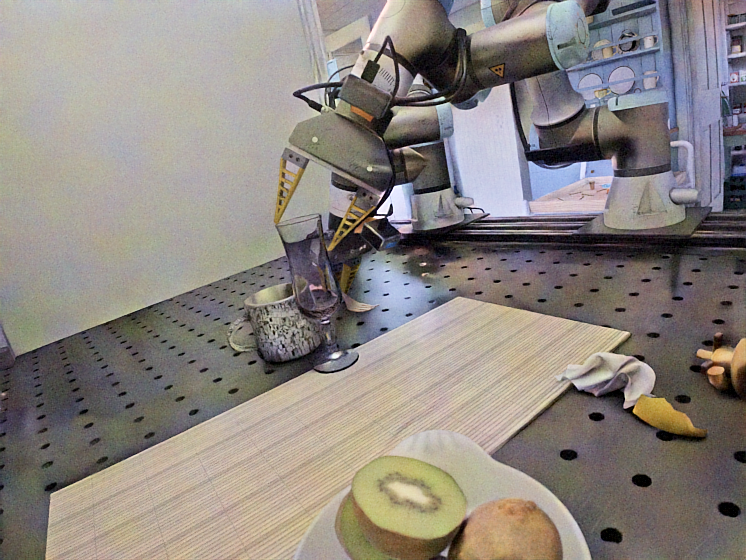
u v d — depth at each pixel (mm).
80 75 866
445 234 922
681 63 2652
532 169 3337
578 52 389
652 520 229
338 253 651
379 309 662
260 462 357
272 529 283
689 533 214
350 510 226
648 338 416
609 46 2784
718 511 221
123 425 470
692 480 247
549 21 383
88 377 636
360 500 203
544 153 727
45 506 350
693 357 367
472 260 807
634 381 340
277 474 338
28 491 375
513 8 513
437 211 973
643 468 267
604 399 344
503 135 3345
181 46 1000
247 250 1168
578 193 1818
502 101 3244
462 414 364
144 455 398
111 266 946
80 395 575
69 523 319
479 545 185
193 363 608
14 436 490
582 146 681
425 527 191
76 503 343
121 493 347
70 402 559
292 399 448
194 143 1047
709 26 2936
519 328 494
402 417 379
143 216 983
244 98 1122
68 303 892
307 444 369
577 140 683
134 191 965
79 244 898
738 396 304
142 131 964
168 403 502
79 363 709
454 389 404
